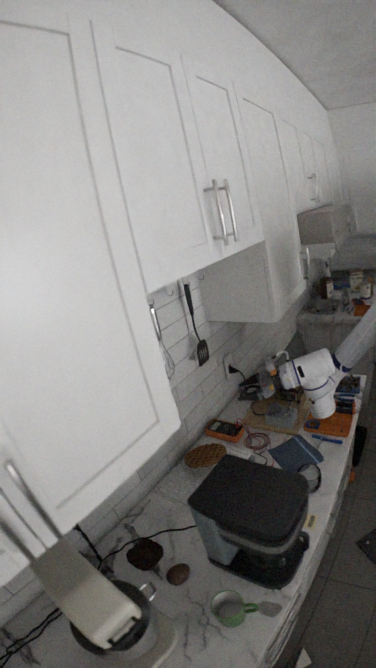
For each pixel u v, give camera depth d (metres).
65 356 0.457
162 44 0.634
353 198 2.779
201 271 1.272
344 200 2.823
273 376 1.062
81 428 0.475
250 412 1.371
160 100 0.623
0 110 0.341
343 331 2.192
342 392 1.360
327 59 1.438
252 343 1.717
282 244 1.233
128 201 0.550
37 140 0.399
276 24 1.051
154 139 0.613
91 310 0.500
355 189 2.740
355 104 2.385
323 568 1.215
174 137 0.668
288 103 1.486
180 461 1.183
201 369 1.311
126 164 0.541
